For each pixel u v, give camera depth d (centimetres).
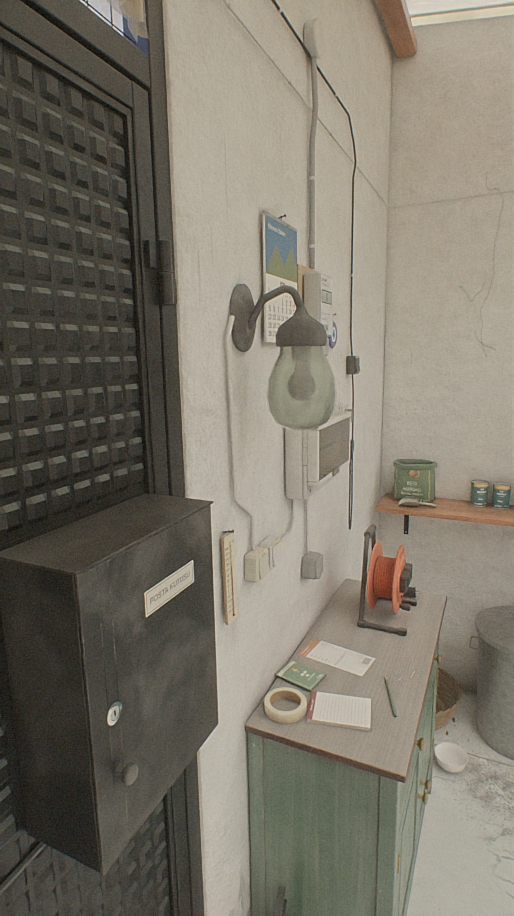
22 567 60.3
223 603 110.7
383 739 116.8
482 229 217.4
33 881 71.3
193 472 96.9
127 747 66.8
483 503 228.6
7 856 66.3
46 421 68.1
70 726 61.7
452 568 247.9
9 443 62.5
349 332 186.7
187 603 78.0
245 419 114.8
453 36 209.7
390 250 234.5
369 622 164.4
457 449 237.4
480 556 241.4
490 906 156.6
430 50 214.0
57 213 67.6
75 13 66.4
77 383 72.7
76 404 72.0
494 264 217.8
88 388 74.7
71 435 72.1
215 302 99.5
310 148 137.5
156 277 85.1
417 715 124.3
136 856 93.1
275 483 132.9
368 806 114.4
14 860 67.2
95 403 75.4
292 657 149.0
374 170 204.8
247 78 105.4
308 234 142.9
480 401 229.6
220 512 106.9
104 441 78.4
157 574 70.4
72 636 58.7
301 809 122.5
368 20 183.2
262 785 125.4
